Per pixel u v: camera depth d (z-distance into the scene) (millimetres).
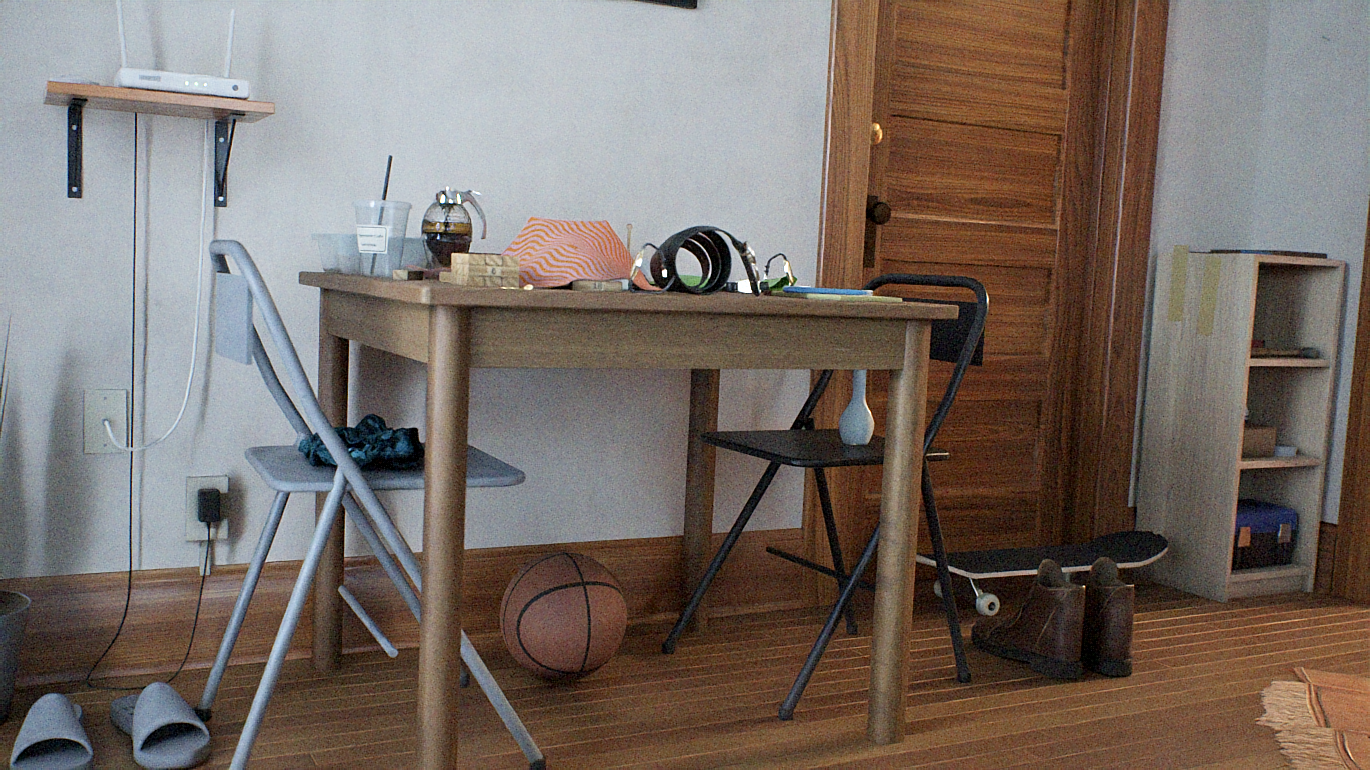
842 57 2881
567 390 2673
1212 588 3254
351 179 2420
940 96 3140
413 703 2226
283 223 2370
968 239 3229
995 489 3364
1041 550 3244
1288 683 2554
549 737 2098
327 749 2005
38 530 2233
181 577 2341
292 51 2345
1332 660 2758
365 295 2069
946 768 2046
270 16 2321
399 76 2441
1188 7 3393
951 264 3231
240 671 2351
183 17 2254
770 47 2813
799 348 1979
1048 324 3389
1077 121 3357
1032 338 3384
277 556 2430
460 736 2084
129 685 2249
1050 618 2551
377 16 2410
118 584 2290
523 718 2179
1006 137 3270
